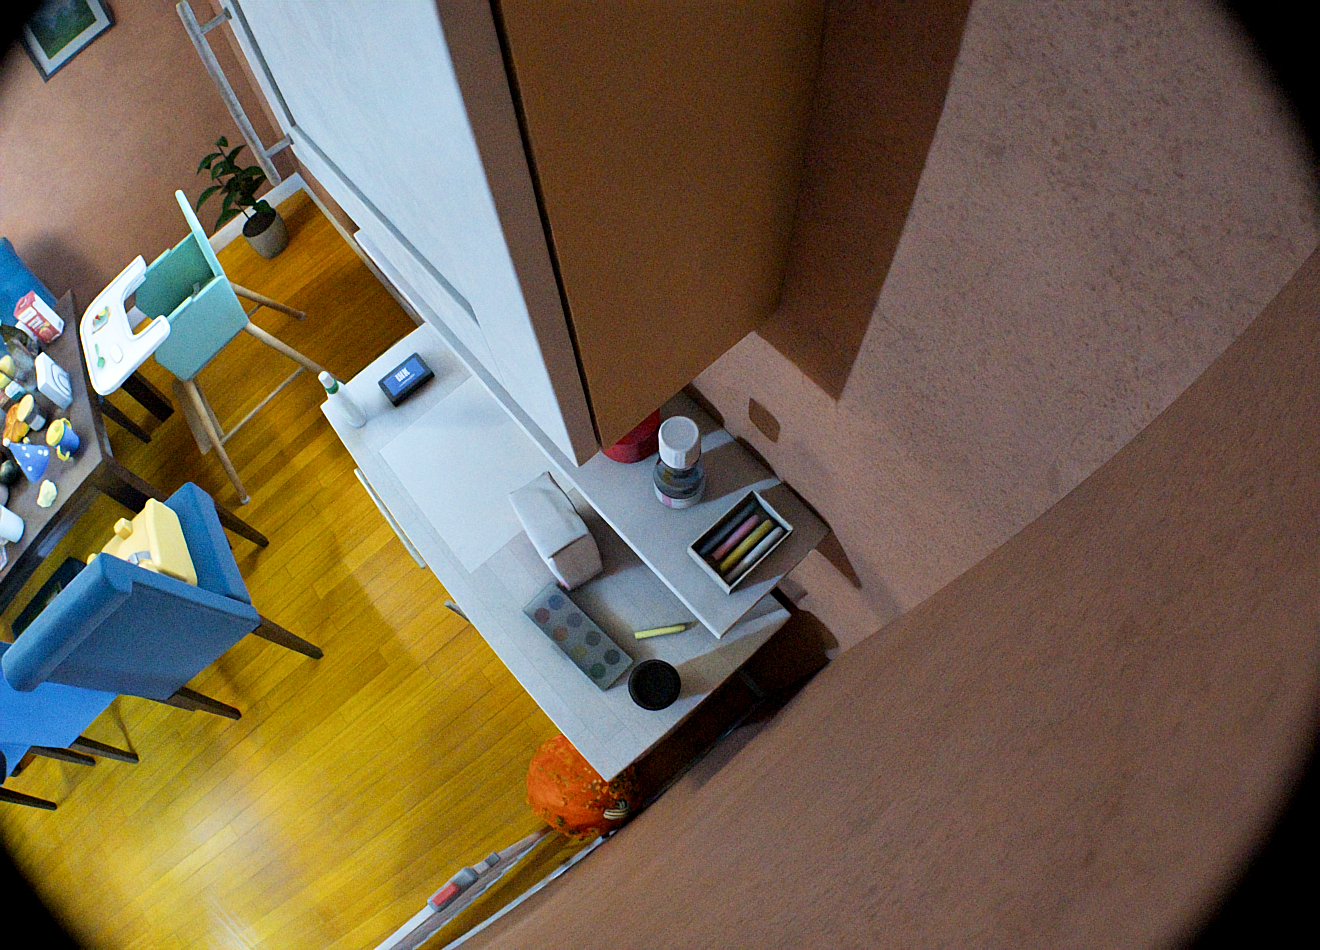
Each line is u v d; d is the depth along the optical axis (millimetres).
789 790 363
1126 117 177
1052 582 241
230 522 1788
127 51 1626
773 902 195
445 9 153
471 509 1028
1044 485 358
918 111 265
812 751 421
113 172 1943
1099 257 233
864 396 470
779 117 305
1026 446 353
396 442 1086
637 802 1471
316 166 540
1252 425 131
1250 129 131
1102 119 187
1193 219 178
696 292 379
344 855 1572
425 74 188
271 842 1579
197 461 2165
